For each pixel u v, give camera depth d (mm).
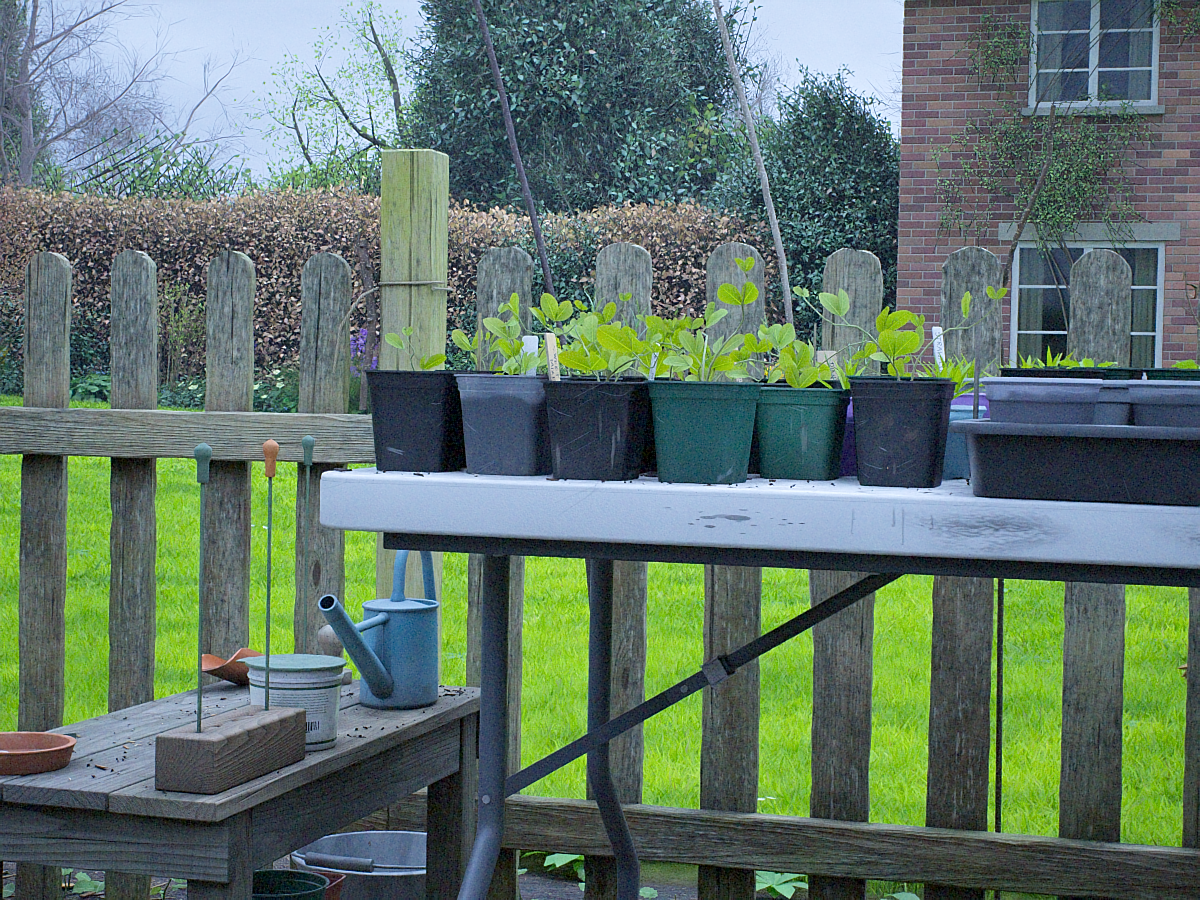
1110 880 2587
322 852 2739
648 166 26712
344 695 2397
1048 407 1545
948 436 1858
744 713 2743
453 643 6167
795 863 2691
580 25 27630
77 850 1861
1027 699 5408
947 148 18074
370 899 2563
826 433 1786
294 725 1966
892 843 2657
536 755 4407
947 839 2639
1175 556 1522
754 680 2739
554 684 5379
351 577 8150
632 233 19223
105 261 21445
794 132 20021
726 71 29061
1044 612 7518
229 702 2328
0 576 7547
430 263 2845
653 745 4577
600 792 2243
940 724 2676
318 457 2850
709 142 27092
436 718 2283
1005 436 1551
